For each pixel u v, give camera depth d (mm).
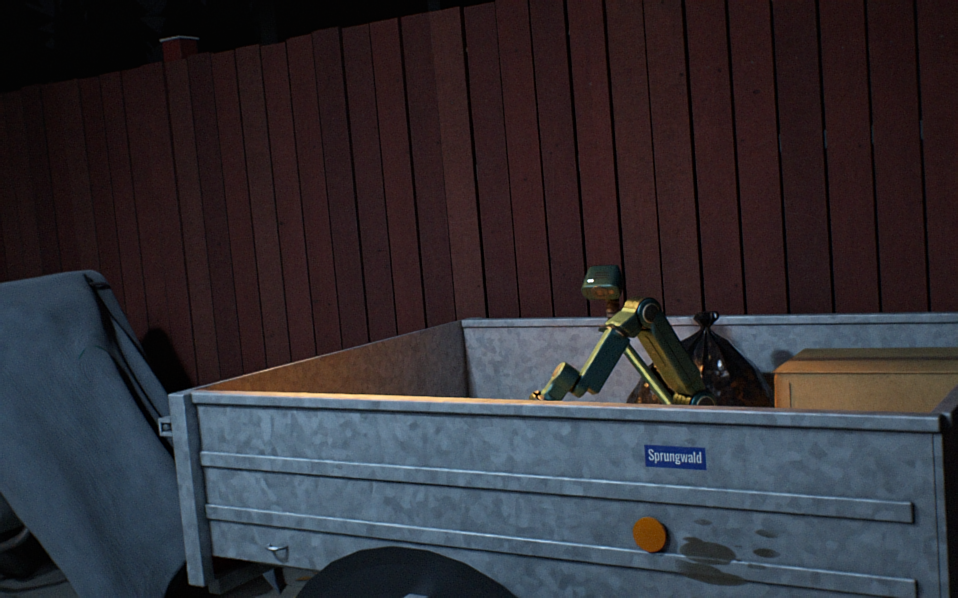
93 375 3336
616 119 3235
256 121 3959
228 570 2418
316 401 2126
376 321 3785
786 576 1680
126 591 3095
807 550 1665
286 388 2602
